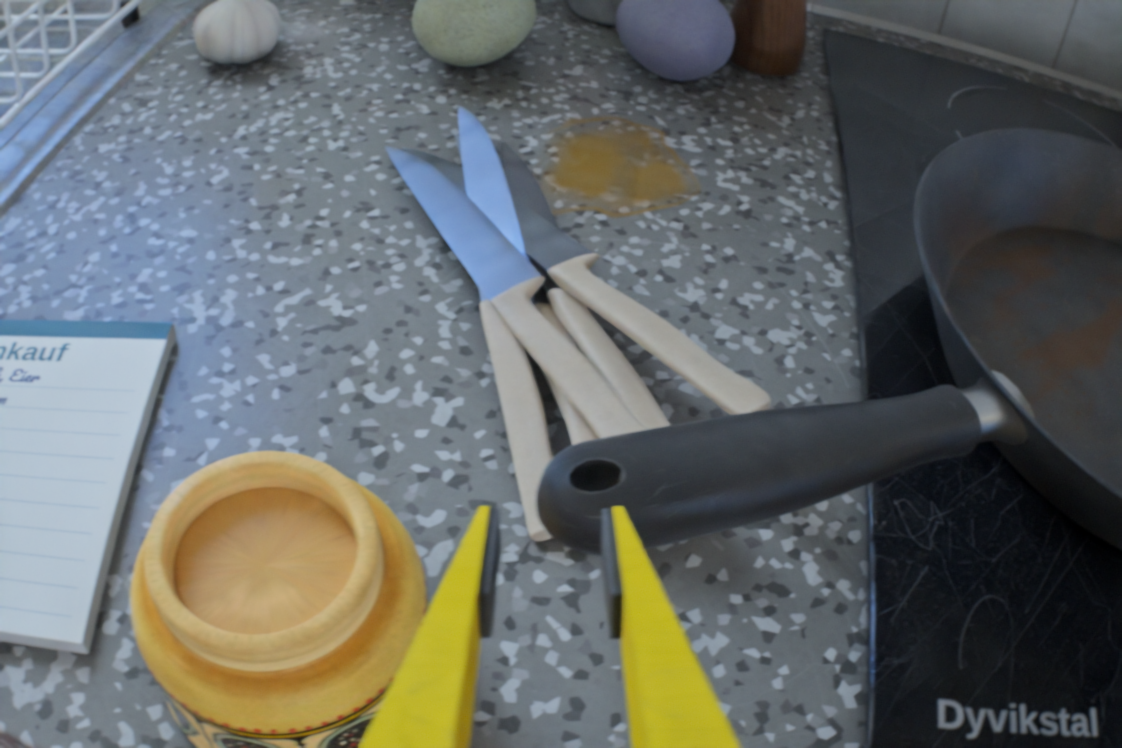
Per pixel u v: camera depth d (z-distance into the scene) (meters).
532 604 0.302
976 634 0.294
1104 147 0.448
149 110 0.492
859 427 0.266
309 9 0.586
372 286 0.400
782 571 0.317
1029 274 0.429
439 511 0.324
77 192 0.436
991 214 0.446
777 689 0.285
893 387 0.374
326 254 0.412
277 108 0.496
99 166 0.452
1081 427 0.359
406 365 0.370
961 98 0.564
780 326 0.402
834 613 0.306
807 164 0.494
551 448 0.347
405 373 0.367
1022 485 0.342
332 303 0.391
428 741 0.107
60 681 0.262
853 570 0.318
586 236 0.433
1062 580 0.311
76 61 0.542
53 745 0.246
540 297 0.387
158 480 0.322
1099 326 0.407
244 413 0.347
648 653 0.127
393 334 0.381
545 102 0.514
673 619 0.136
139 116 0.487
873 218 0.455
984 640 0.293
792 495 0.245
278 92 0.508
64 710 0.255
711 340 0.393
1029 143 0.445
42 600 0.273
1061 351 0.391
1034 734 0.267
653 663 0.125
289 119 0.488
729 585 0.312
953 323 0.328
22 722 0.249
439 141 0.480
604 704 0.279
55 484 0.305
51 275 0.392
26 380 0.337
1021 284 0.423
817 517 0.334
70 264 0.398
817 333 0.401
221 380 0.357
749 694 0.284
